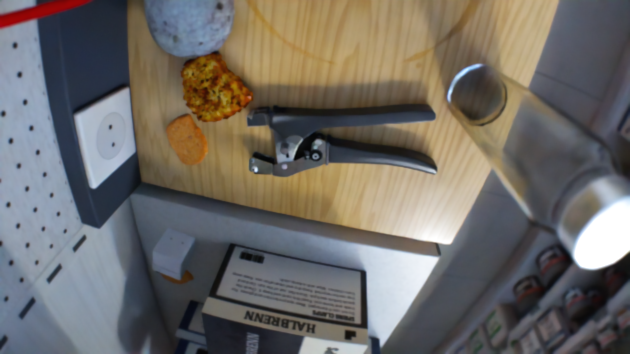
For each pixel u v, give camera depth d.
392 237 0.427
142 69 0.306
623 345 0.880
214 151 0.353
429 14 0.253
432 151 0.326
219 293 0.355
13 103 0.186
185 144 0.345
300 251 0.424
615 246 0.112
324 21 0.268
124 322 0.428
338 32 0.272
